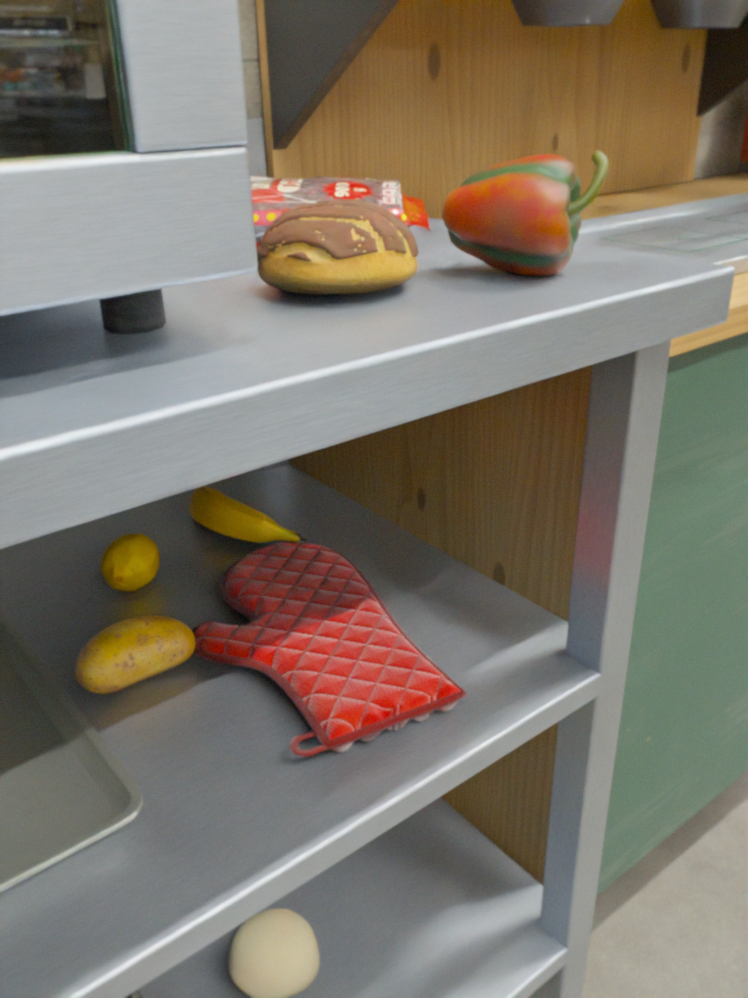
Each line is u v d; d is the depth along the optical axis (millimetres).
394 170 1127
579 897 855
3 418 353
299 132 1024
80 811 598
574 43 1246
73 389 384
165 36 360
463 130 1174
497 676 726
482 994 840
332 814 595
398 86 1087
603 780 799
